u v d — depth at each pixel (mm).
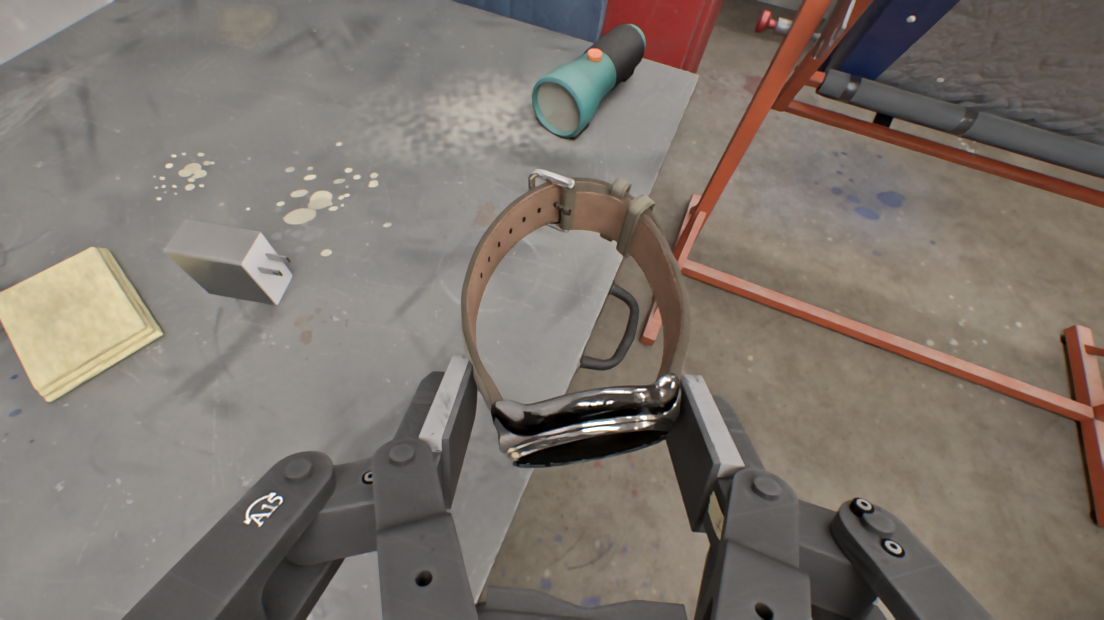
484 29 573
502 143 474
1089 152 931
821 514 93
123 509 291
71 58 506
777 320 1438
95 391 327
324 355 349
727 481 99
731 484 94
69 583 271
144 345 343
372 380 341
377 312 370
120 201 412
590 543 1103
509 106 503
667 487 1175
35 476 298
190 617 64
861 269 1554
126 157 438
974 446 1268
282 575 90
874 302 1490
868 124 1129
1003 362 1404
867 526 84
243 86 497
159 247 390
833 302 1482
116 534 284
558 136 483
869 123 1128
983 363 1399
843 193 1728
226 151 449
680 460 121
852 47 955
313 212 417
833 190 1734
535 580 1059
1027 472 1240
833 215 1670
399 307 373
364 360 349
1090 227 1704
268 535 76
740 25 2269
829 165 1801
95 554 279
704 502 104
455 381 119
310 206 420
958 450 1261
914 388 1346
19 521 285
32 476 298
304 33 550
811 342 1405
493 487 309
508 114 496
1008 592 1095
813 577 88
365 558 285
